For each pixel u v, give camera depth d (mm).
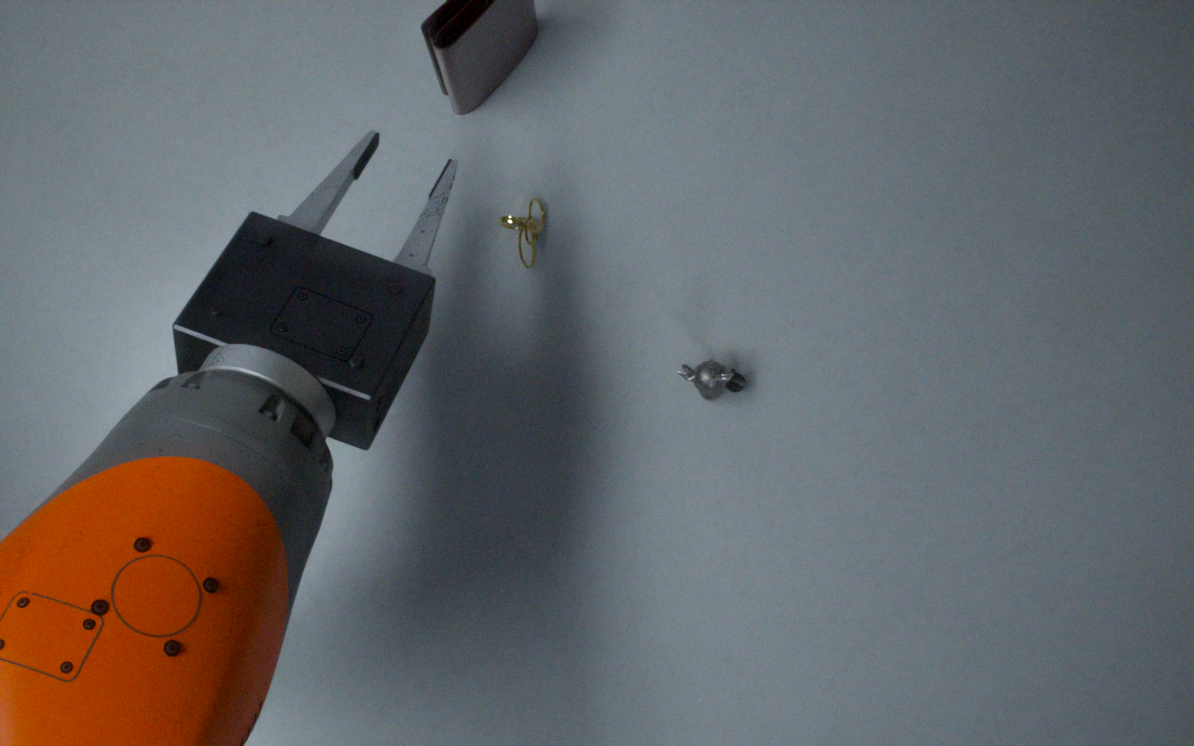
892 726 775
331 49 853
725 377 765
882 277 821
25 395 818
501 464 805
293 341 602
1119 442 801
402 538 798
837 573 790
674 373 813
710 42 850
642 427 808
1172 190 828
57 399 817
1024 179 831
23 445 812
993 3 851
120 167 842
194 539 497
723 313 819
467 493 802
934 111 839
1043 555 790
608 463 804
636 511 799
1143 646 780
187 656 472
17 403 817
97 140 846
